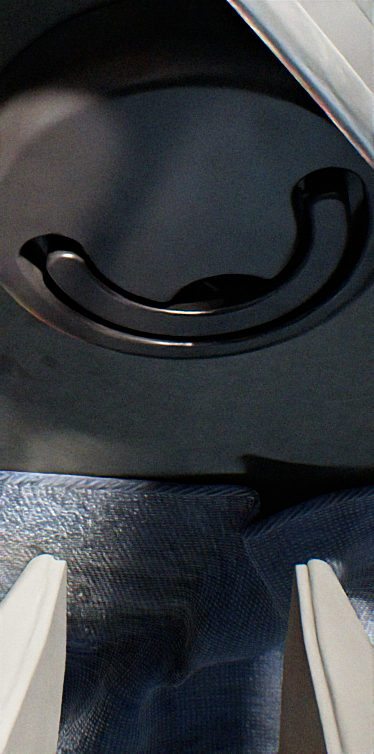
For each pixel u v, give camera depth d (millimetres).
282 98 240
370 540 390
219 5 247
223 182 257
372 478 374
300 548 377
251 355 333
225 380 341
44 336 333
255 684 462
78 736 454
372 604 436
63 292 294
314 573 97
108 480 379
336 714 76
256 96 240
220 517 391
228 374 339
